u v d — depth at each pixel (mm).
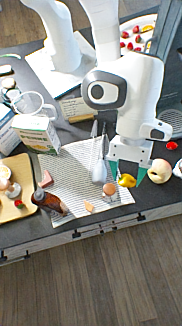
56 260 1531
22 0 720
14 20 2699
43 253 1558
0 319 1437
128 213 727
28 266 1534
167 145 788
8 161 831
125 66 437
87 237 1573
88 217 734
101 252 1523
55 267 1514
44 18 801
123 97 450
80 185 784
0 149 812
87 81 462
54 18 794
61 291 1453
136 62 424
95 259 1509
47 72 1019
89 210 731
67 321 1390
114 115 900
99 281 1454
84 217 736
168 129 475
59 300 1435
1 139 787
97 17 489
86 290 1441
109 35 509
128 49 1033
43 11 763
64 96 969
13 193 754
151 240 1526
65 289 1455
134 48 1026
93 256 1518
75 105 850
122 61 442
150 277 1438
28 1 713
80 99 830
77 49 978
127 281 1440
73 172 808
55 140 778
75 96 963
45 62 1048
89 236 1461
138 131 476
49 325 1394
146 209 728
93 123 894
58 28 831
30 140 756
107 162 812
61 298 1438
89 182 785
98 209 741
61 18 805
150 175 729
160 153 808
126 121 476
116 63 448
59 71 1008
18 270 1530
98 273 1473
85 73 994
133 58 425
